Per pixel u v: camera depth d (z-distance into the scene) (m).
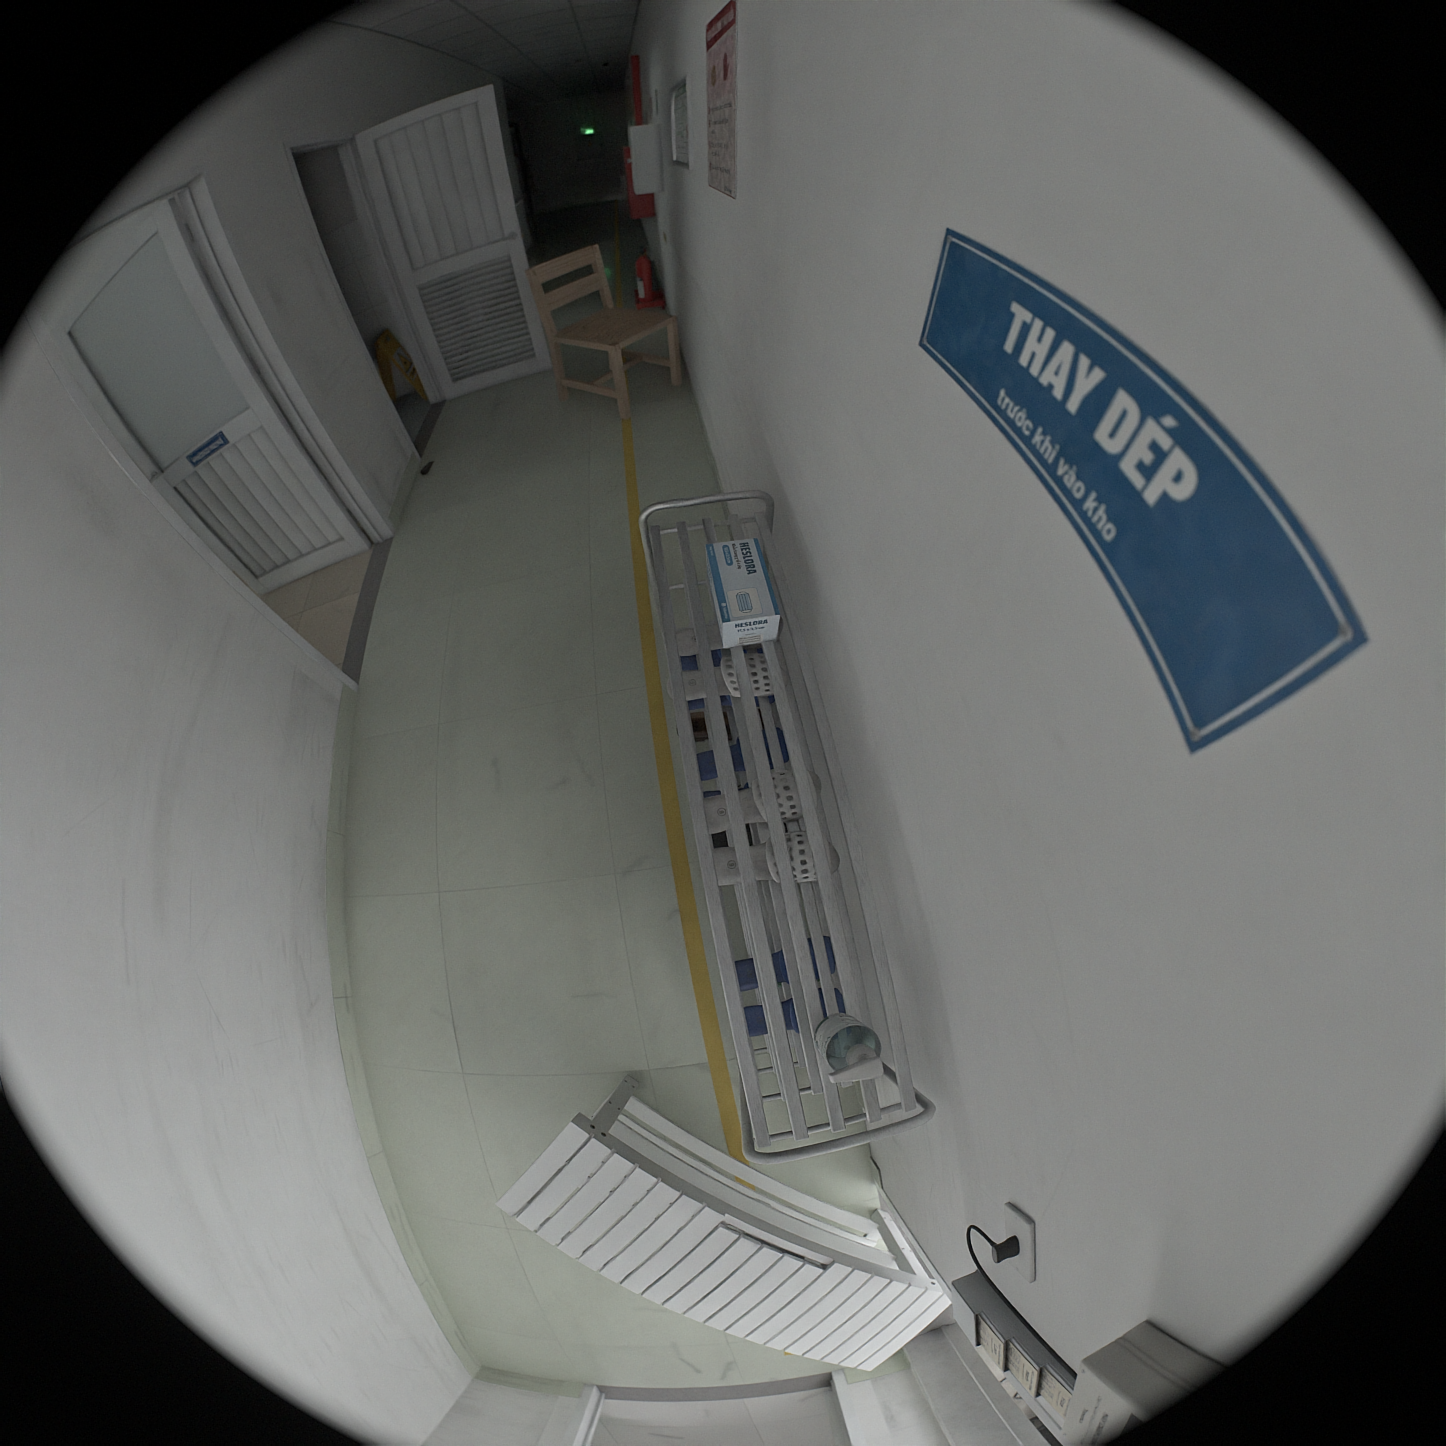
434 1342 0.472
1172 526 0.183
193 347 0.676
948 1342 0.588
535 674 1.676
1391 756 0.074
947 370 0.337
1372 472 0.058
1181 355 0.133
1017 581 0.342
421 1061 1.130
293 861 1.125
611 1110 0.899
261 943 0.885
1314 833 0.117
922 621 0.522
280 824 1.103
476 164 1.173
